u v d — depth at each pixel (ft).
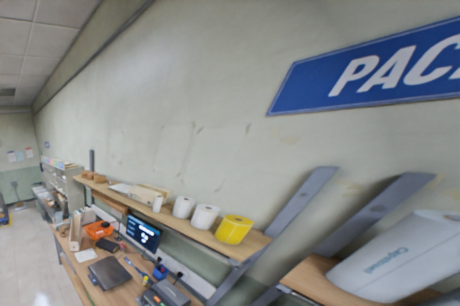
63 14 3.847
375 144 1.327
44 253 9.399
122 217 5.462
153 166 3.643
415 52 1.092
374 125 1.308
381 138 1.297
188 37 2.317
